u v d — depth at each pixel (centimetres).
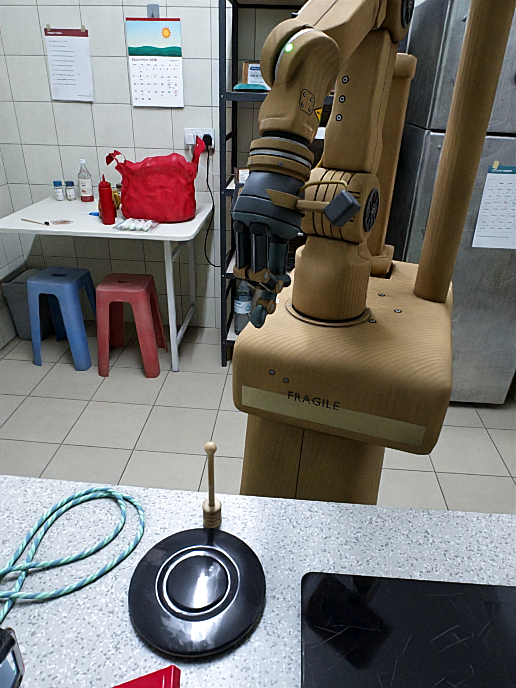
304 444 69.3
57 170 240.8
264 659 37.7
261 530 48.9
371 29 49.9
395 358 56.6
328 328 61.8
